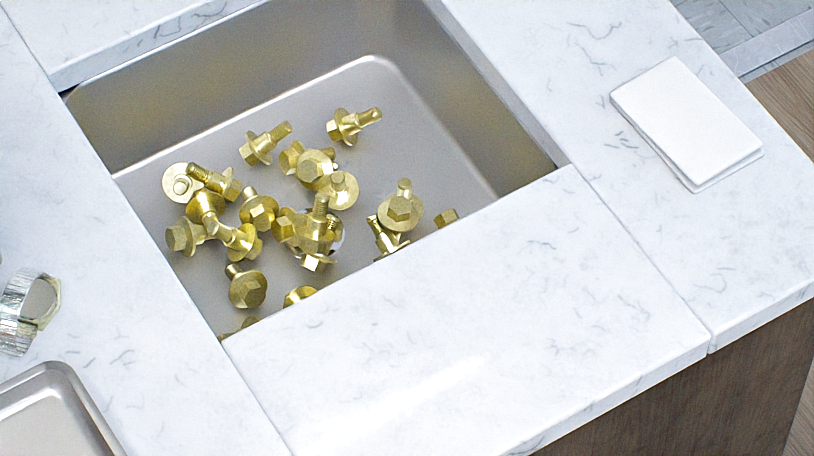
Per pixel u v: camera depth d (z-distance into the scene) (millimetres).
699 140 1519
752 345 1552
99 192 1511
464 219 1497
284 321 1448
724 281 1466
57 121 1548
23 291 1405
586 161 1526
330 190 1673
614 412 1501
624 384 1420
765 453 1754
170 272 1472
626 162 1525
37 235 1490
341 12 1723
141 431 1399
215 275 1659
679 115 1533
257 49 1697
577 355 1432
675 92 1544
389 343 1438
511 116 1595
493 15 1606
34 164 1526
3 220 1497
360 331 1443
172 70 1656
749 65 2724
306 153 1685
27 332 1441
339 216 1692
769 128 1543
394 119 1748
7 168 1524
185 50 1646
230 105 1734
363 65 1781
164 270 1473
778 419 1708
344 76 1775
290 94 1763
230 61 1689
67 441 1393
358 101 1759
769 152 1530
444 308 1454
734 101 1557
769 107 2688
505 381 1420
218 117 1738
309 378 1422
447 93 1699
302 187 1708
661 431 1581
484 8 1610
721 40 2752
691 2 2789
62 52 1586
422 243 1485
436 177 1714
